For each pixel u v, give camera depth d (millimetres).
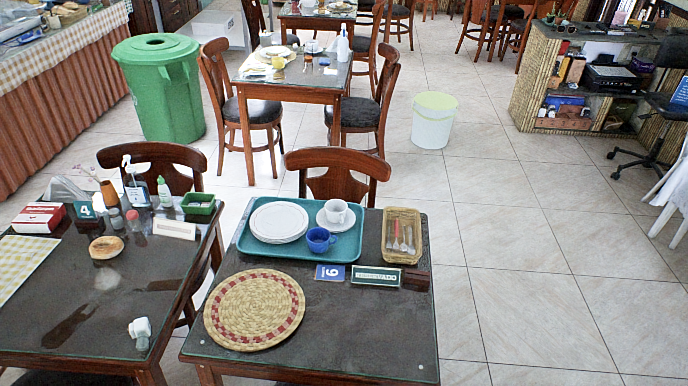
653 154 3182
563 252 2591
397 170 3235
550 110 3708
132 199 1540
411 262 1376
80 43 3339
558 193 3075
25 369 1843
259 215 1499
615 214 2905
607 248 2634
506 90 4518
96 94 3631
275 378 1175
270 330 1155
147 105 3149
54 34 3077
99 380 1345
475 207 2910
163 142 1759
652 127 3562
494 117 4004
